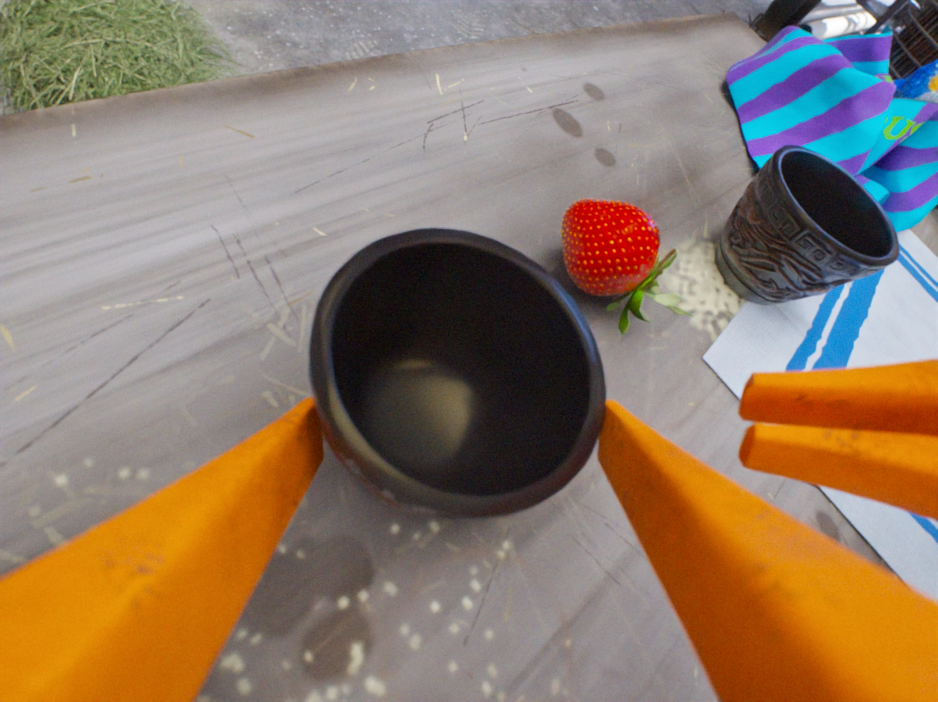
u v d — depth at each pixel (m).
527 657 0.147
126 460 0.131
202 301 0.157
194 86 0.193
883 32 0.357
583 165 0.264
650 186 0.279
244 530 0.081
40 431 0.126
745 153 0.341
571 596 0.160
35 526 0.118
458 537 0.155
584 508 0.175
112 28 0.926
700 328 0.241
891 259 0.218
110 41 0.915
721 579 0.067
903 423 0.102
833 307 0.293
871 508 0.229
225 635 0.075
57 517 0.120
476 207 0.220
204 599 0.068
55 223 0.150
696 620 0.074
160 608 0.058
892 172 0.332
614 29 0.350
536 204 0.236
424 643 0.138
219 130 0.188
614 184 0.267
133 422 0.135
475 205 0.221
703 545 0.073
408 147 0.221
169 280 0.156
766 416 0.114
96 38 0.913
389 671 0.132
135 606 0.054
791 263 0.224
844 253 0.207
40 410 0.128
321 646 0.129
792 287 0.235
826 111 0.315
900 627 0.051
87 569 0.057
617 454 0.114
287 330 0.163
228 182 0.179
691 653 0.166
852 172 0.314
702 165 0.311
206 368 0.149
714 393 0.225
